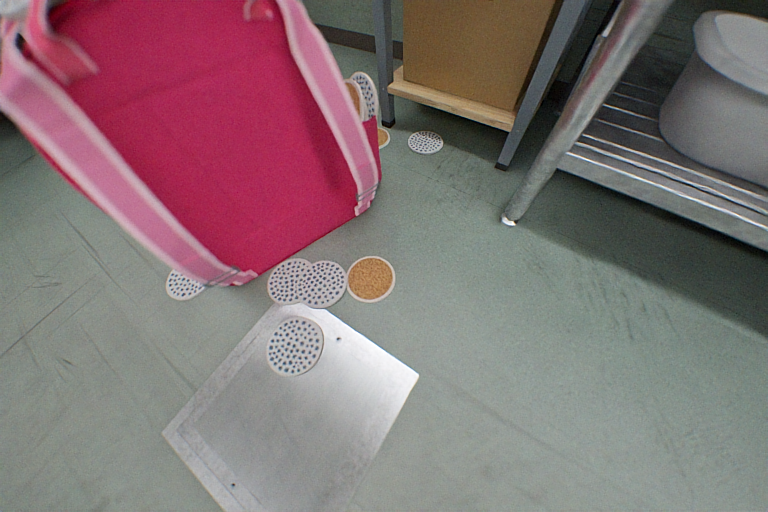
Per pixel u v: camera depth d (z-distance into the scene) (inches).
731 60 9.06
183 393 14.77
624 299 16.90
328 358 15.59
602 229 19.94
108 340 16.51
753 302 16.34
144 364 15.67
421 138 26.13
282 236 17.01
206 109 9.34
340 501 12.02
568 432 13.21
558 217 20.69
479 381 14.70
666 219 20.26
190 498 12.19
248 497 12.15
